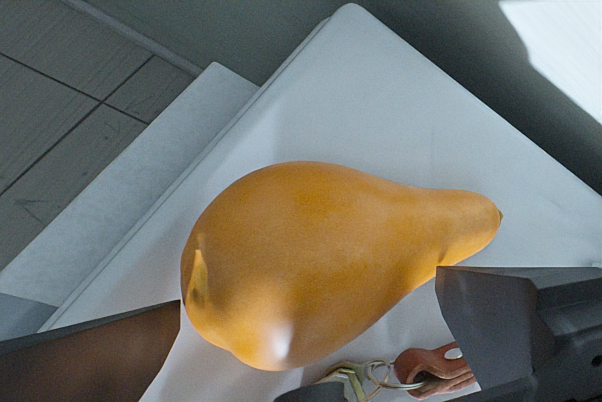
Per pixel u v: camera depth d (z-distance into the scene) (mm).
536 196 250
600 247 285
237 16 404
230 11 400
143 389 104
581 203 275
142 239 139
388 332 190
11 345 74
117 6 623
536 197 250
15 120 704
